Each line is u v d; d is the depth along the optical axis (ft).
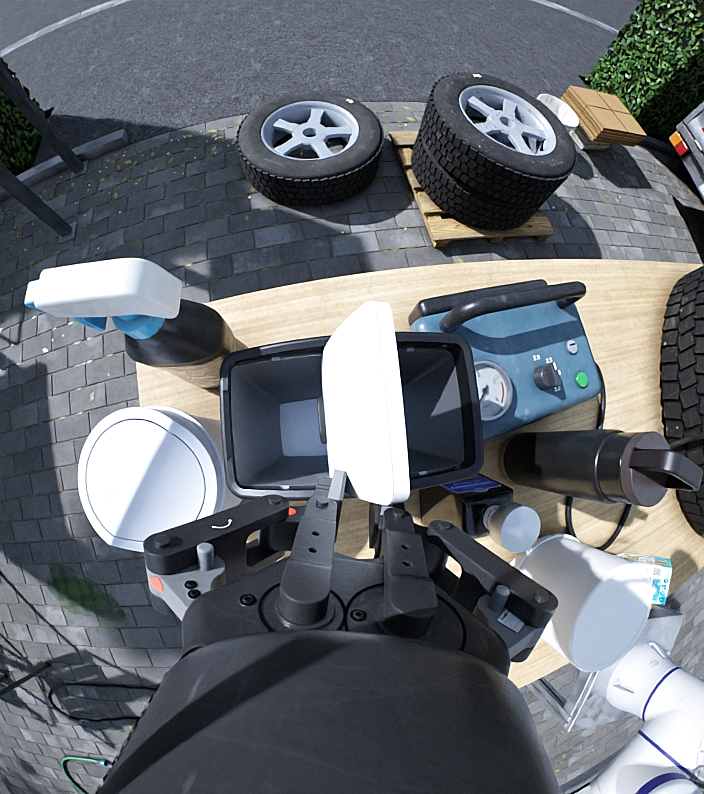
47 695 2.890
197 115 4.182
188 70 4.312
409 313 1.437
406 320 1.432
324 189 3.785
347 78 4.543
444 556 0.388
